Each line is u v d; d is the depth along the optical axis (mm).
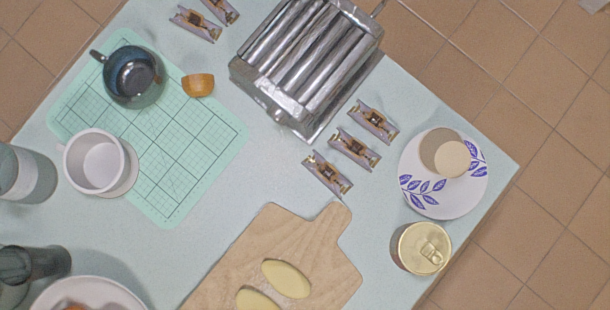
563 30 1996
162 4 1192
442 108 1171
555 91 1972
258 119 1167
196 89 1120
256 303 1096
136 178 1147
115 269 1134
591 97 1970
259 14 1190
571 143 1953
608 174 1942
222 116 1164
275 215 1131
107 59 1088
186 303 1112
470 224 1146
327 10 1054
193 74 1117
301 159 1159
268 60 1054
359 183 1154
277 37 1064
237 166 1157
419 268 1031
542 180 1939
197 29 1157
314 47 1057
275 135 1164
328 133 1165
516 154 1948
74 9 1997
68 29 1989
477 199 1124
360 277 1119
